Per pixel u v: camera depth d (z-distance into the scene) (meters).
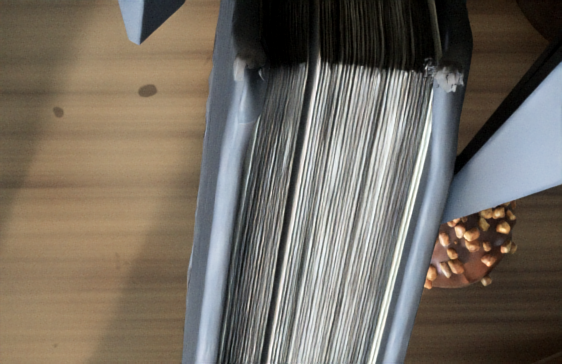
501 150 0.141
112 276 0.345
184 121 0.348
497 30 0.357
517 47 0.357
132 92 0.347
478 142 0.150
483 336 0.354
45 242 0.344
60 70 0.346
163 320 0.346
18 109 0.344
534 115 0.135
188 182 0.348
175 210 0.347
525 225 0.356
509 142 0.140
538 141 0.137
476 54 0.356
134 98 0.347
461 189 0.149
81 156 0.345
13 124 0.344
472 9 0.356
